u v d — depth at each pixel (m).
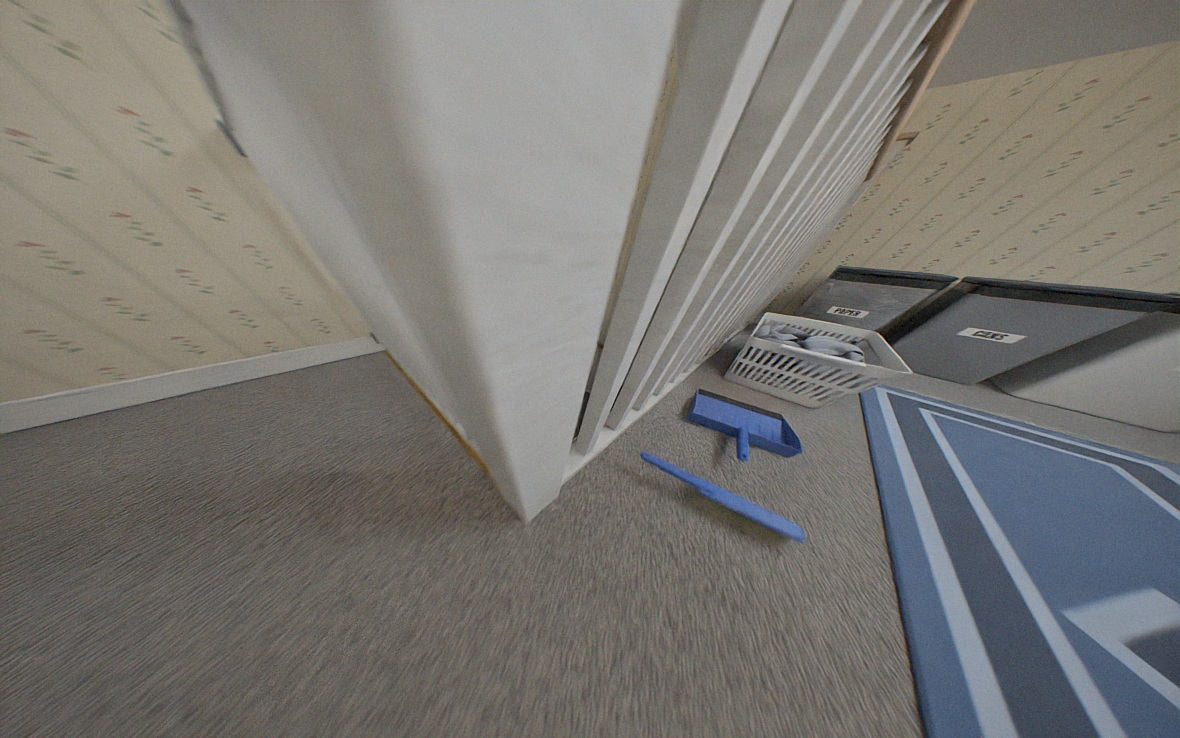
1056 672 0.278
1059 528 0.430
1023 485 0.508
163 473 0.438
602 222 0.084
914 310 1.060
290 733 0.223
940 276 0.816
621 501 0.436
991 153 0.788
